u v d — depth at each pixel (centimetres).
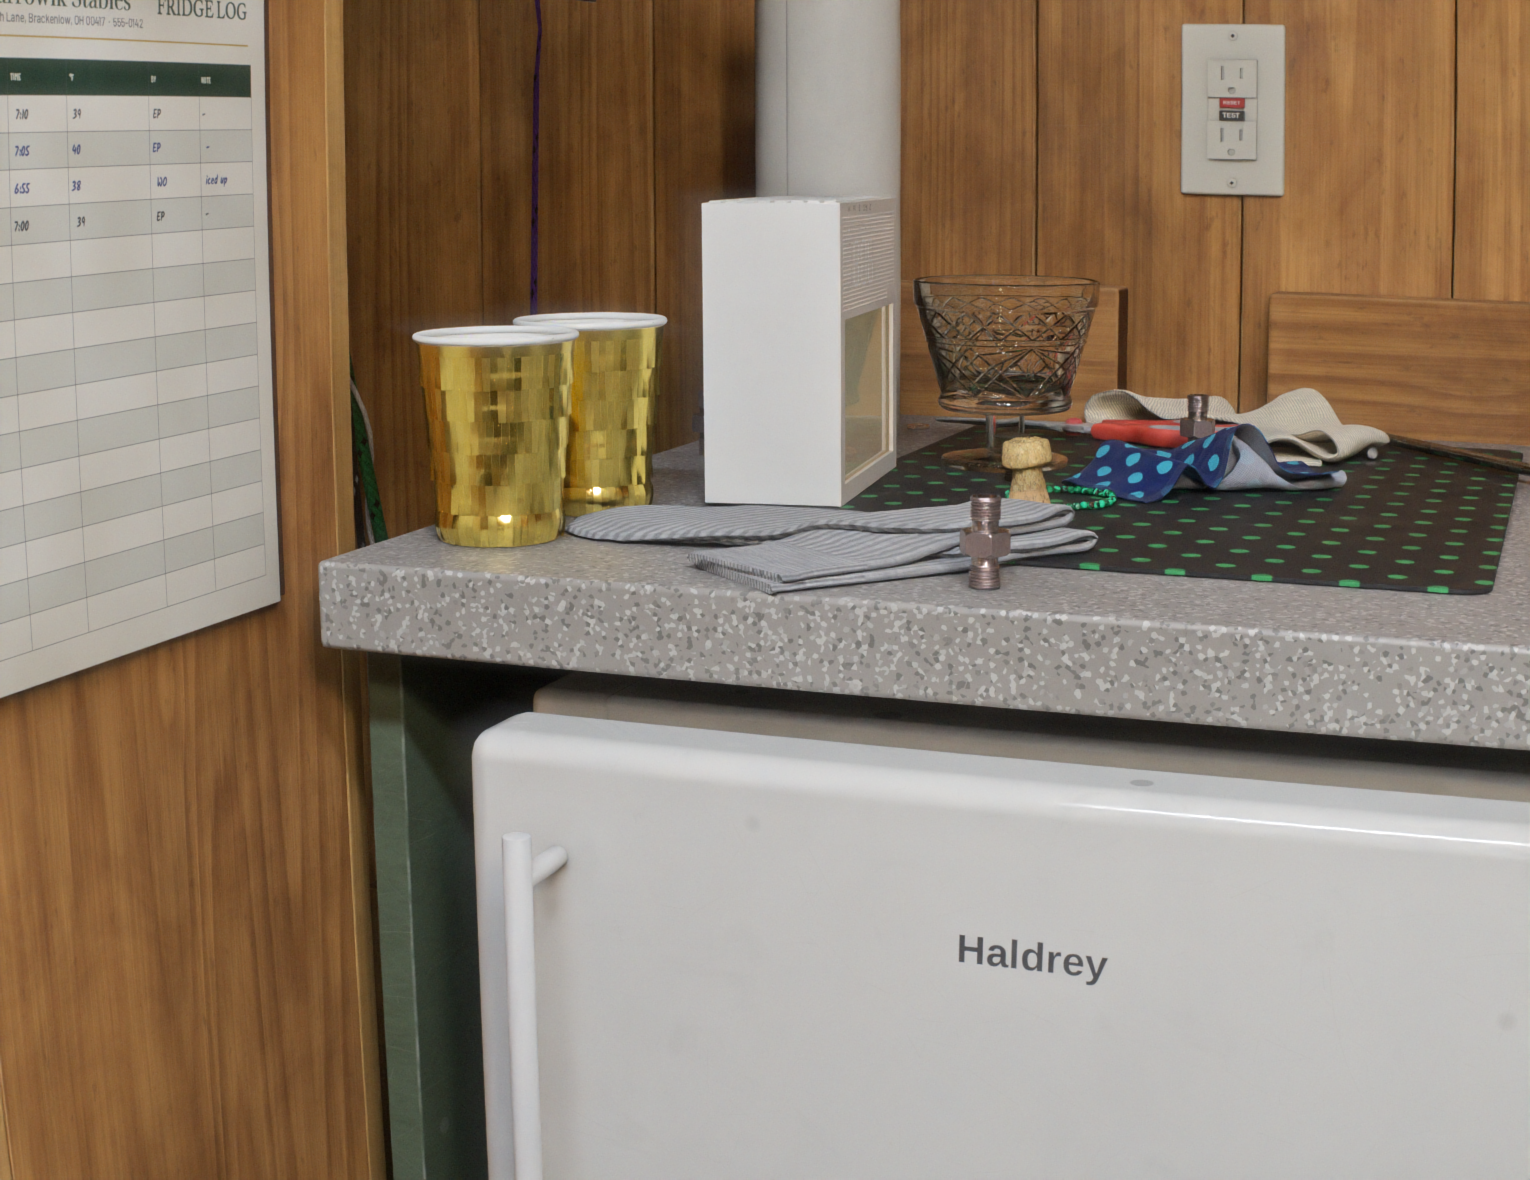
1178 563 94.5
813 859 88.4
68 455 84.1
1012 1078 86.8
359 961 109.1
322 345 102.5
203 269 91.7
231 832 97.8
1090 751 90.0
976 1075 87.4
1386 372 138.6
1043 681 86.1
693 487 118.3
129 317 87.1
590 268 162.0
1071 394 146.7
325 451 103.4
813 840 88.3
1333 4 139.0
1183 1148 84.7
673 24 156.2
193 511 92.3
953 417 149.2
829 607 88.8
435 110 164.4
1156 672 84.3
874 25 131.9
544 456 100.3
